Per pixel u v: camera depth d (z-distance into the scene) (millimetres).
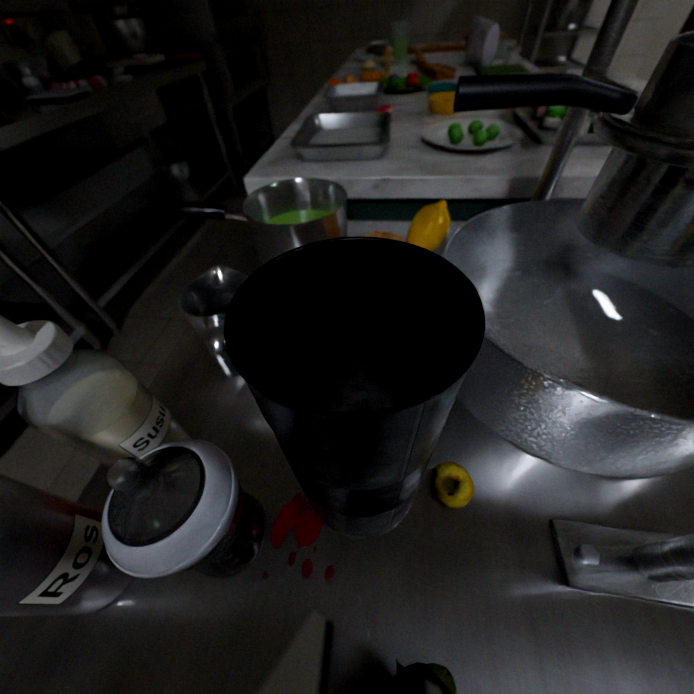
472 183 541
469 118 759
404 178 551
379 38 2585
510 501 252
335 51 2683
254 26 2520
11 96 1437
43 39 1713
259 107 3073
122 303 1731
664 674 185
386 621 208
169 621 215
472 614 208
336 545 239
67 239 1845
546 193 399
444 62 1328
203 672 198
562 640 197
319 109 912
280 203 526
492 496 255
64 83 1510
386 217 628
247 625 211
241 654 202
